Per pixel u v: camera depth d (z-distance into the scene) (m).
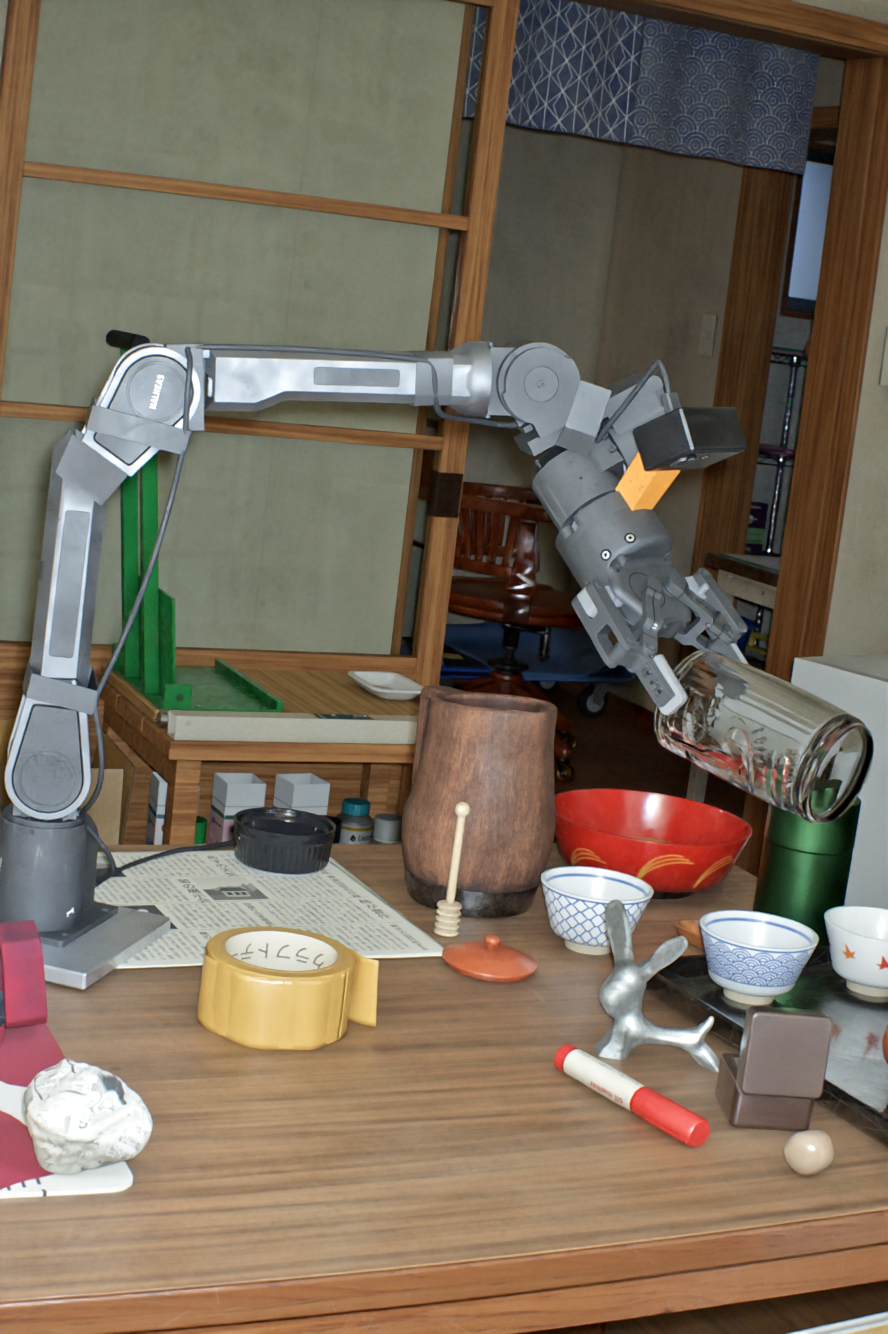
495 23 3.510
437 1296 1.029
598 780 5.339
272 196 3.416
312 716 3.129
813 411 4.103
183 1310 0.969
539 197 6.258
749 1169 1.189
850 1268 1.244
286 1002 1.294
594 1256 1.065
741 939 1.527
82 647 1.390
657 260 6.119
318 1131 1.178
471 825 1.611
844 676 2.863
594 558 1.394
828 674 2.885
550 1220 1.092
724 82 3.973
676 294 6.010
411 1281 1.020
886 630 4.203
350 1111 1.213
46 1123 1.040
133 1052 1.264
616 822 1.870
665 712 1.350
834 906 1.635
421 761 1.654
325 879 1.688
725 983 1.470
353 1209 1.079
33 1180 1.058
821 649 4.076
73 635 1.385
